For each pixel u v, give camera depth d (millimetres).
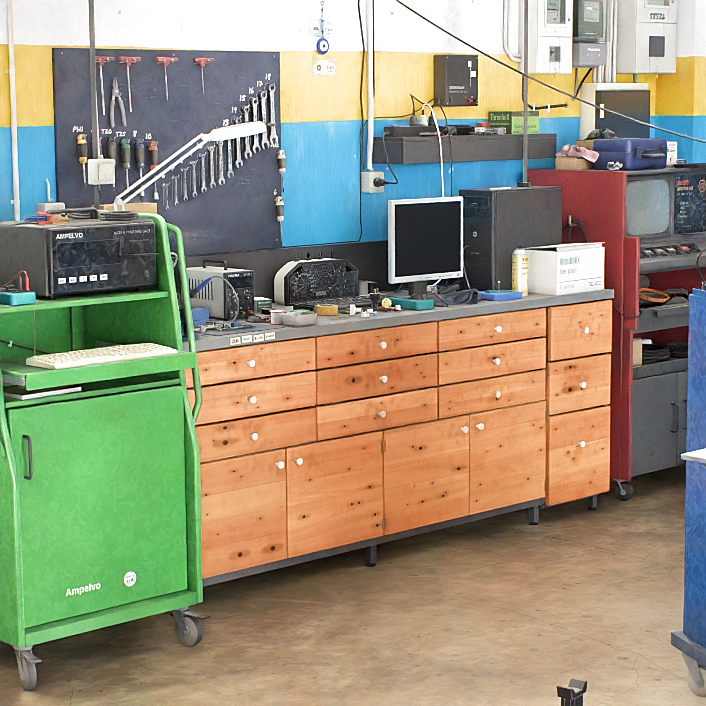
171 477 5391
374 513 6301
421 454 6438
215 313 6206
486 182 7489
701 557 4850
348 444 6180
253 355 5842
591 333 7043
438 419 6513
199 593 5452
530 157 7380
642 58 7930
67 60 5977
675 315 7443
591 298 7015
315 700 4966
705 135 8153
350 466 6197
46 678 5175
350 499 6212
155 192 6237
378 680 5133
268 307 6437
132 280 5350
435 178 7275
